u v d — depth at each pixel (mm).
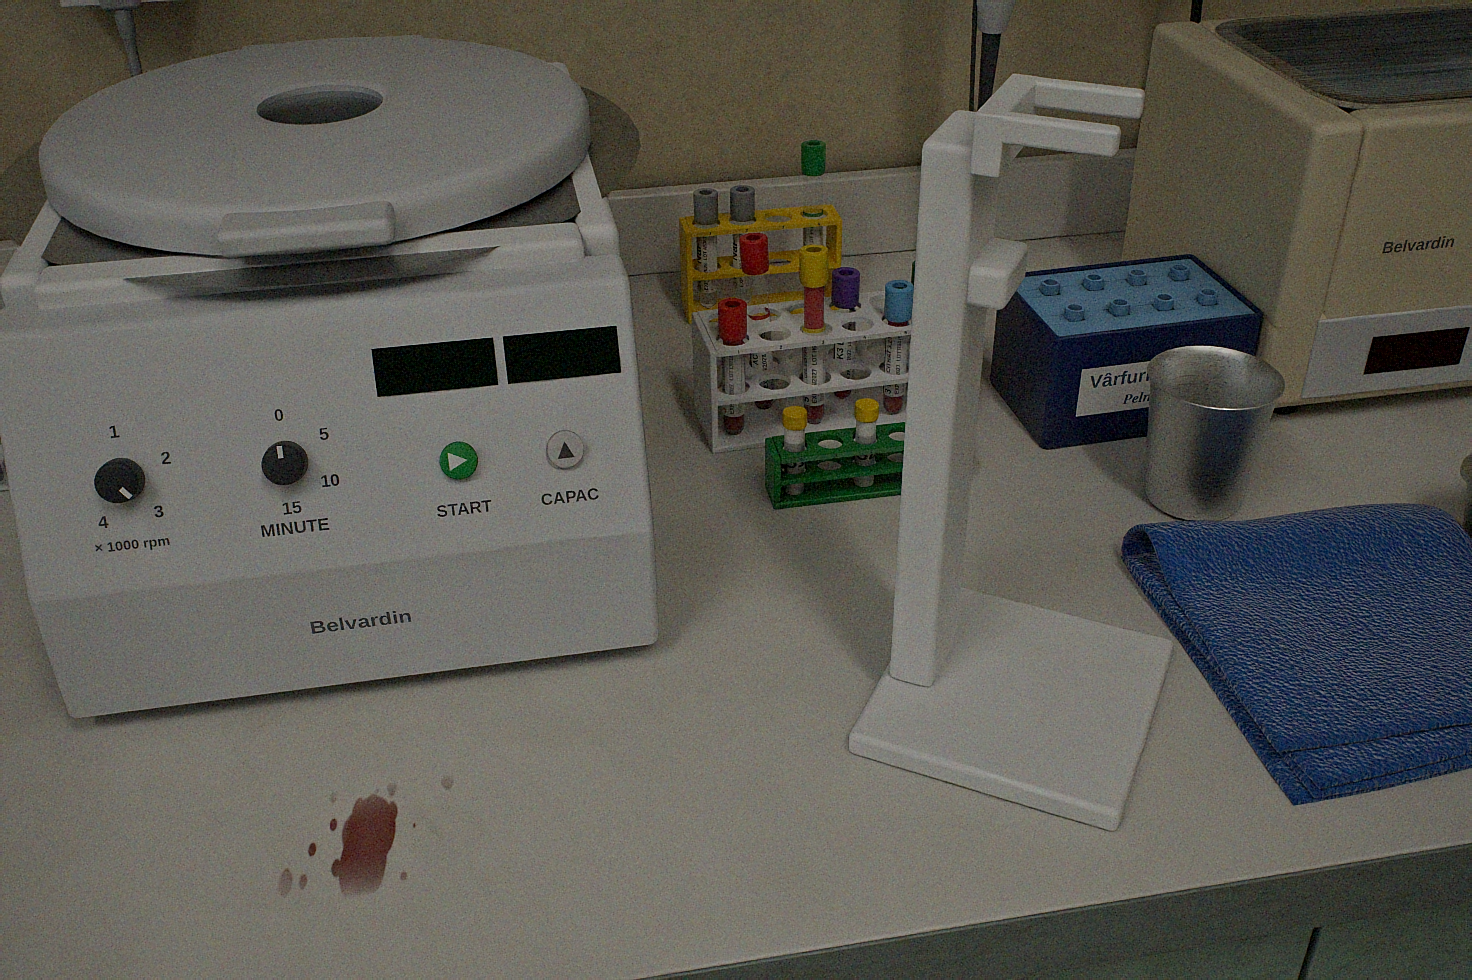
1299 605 683
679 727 633
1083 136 476
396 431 604
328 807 595
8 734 635
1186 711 637
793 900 551
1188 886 554
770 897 552
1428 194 769
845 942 534
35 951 536
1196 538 703
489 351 605
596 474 621
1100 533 752
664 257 1022
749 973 530
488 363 606
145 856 574
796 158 1019
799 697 648
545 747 623
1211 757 613
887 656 671
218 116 685
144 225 606
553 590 635
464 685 658
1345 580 698
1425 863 570
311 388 596
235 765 616
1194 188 870
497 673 665
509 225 635
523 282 607
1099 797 577
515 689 655
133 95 719
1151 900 551
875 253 1051
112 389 583
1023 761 595
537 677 662
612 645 658
